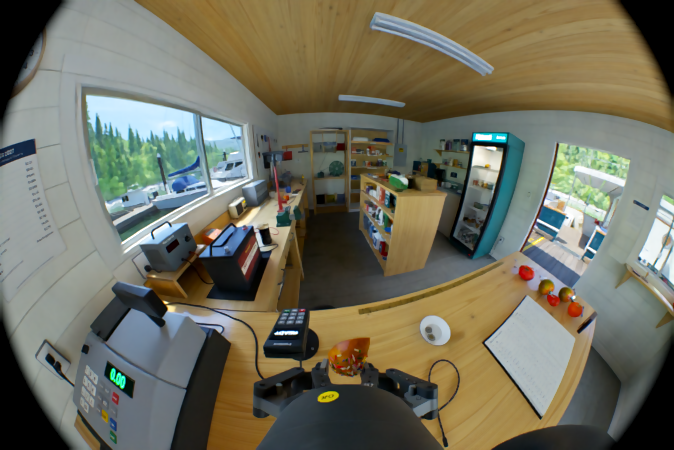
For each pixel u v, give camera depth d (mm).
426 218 1496
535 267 486
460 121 2199
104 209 198
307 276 1805
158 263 387
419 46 710
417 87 1468
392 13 442
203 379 165
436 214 1498
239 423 134
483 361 232
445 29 456
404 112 2691
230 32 456
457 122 2279
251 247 649
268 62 941
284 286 1383
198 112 723
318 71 1246
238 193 1427
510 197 1468
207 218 928
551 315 232
